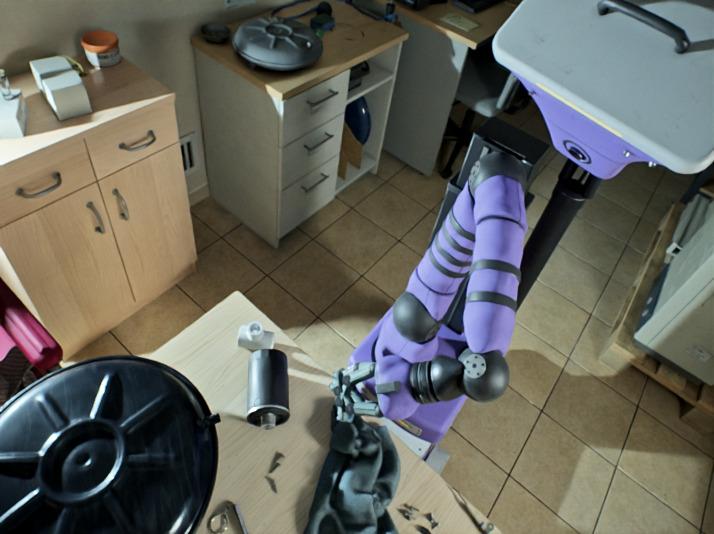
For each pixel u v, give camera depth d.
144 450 0.737
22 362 1.134
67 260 1.443
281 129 1.720
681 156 0.534
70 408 0.762
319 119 1.876
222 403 0.889
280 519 0.777
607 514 1.609
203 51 1.769
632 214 2.724
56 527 0.655
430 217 2.459
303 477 0.824
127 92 1.403
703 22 0.558
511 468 1.665
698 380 1.814
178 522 0.693
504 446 1.713
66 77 1.259
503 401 1.830
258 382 0.847
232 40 1.702
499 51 0.658
